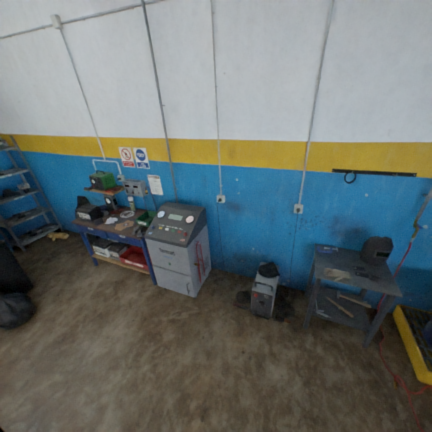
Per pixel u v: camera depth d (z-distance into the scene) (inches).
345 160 68.45
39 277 118.64
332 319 78.98
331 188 74.31
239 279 110.74
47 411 66.42
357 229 77.86
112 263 126.30
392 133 60.79
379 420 61.11
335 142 67.06
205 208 92.81
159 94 79.37
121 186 113.59
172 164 95.15
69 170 125.63
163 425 62.05
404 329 79.57
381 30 52.38
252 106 71.12
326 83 60.87
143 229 98.37
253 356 76.99
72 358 79.67
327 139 67.50
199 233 90.53
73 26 81.53
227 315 92.31
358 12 52.38
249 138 76.69
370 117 60.86
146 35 73.03
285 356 76.52
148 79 80.22
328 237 83.77
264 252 99.79
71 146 114.71
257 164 80.30
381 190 68.75
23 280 106.92
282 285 105.72
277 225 89.96
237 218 96.09
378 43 53.55
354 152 66.44
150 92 82.44
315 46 58.03
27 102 110.88
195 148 86.90
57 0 79.10
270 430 60.10
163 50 73.22
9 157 138.57
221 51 66.83
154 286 108.96
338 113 63.17
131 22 72.91
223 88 71.81
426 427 58.70
